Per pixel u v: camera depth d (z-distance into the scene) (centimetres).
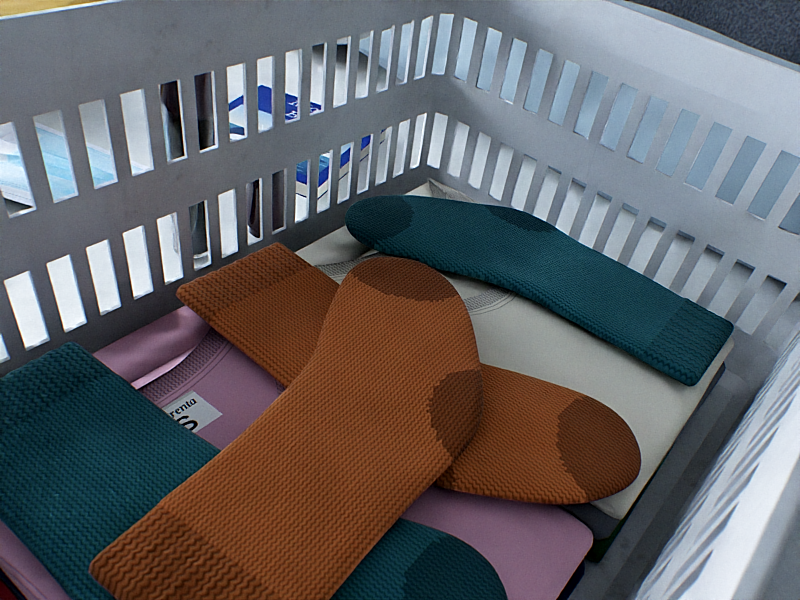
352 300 43.3
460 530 35.4
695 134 51.4
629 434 40.4
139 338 42.8
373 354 40.1
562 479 37.1
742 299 53.3
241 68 86.3
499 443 38.1
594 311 48.5
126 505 31.7
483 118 61.1
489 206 56.6
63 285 52.7
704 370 46.1
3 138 65.8
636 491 39.5
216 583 28.6
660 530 43.4
